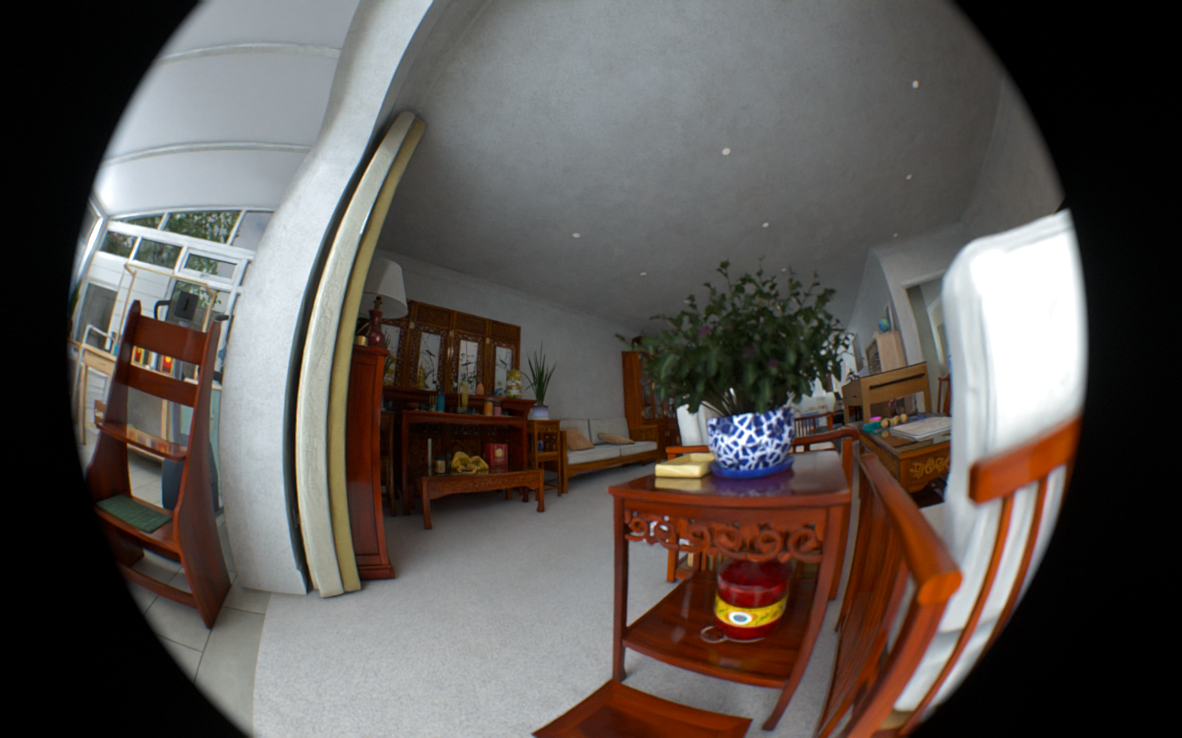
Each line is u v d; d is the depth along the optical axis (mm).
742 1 574
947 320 137
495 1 693
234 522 395
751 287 3867
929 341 2256
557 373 4340
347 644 369
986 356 75
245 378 590
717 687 333
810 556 290
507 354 3757
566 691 402
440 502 2314
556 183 2107
